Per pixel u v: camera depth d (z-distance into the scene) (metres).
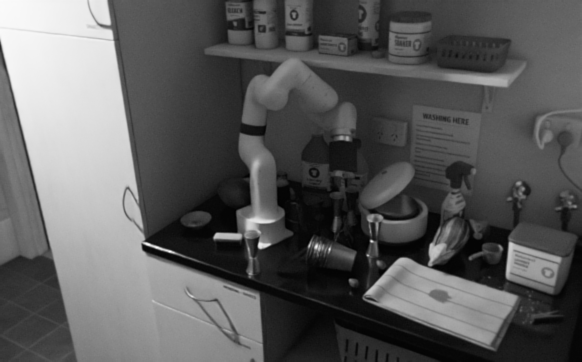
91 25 1.577
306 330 1.883
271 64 2.005
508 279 1.525
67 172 1.894
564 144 1.546
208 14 1.870
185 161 1.908
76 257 2.058
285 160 2.131
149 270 1.800
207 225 1.846
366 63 1.590
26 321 2.868
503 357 1.266
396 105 1.816
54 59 1.713
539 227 1.520
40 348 2.683
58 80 1.740
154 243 1.752
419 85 1.752
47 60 1.732
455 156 1.774
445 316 1.387
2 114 3.071
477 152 1.736
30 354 2.648
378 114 1.861
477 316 1.386
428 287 1.498
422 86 1.749
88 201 1.893
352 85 1.871
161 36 1.705
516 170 1.695
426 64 1.558
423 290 1.486
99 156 1.774
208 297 1.696
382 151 1.903
